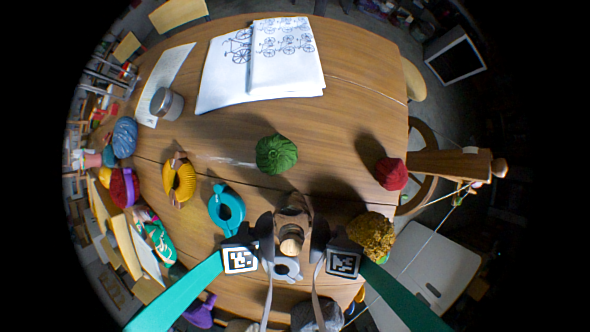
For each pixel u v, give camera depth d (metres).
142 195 0.170
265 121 0.175
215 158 0.175
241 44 0.155
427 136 0.349
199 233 0.182
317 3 0.205
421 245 0.703
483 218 1.293
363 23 0.834
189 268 0.186
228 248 0.053
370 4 0.623
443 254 0.468
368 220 0.145
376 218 0.142
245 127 0.174
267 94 0.162
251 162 0.178
